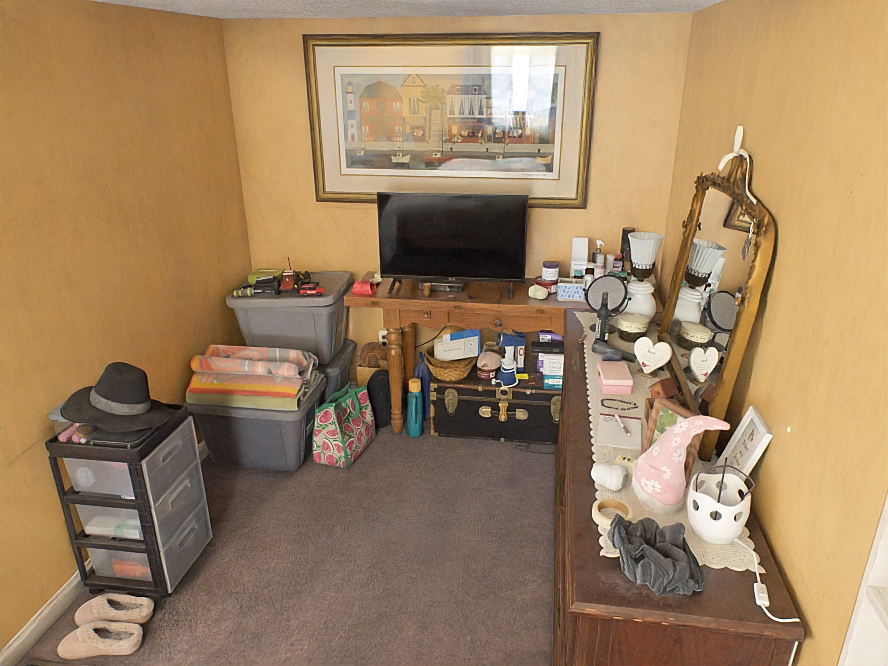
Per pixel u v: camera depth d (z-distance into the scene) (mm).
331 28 3248
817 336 1412
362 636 2308
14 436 2167
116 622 2296
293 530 2830
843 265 1309
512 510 2951
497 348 3629
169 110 2916
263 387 3048
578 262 3389
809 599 1383
